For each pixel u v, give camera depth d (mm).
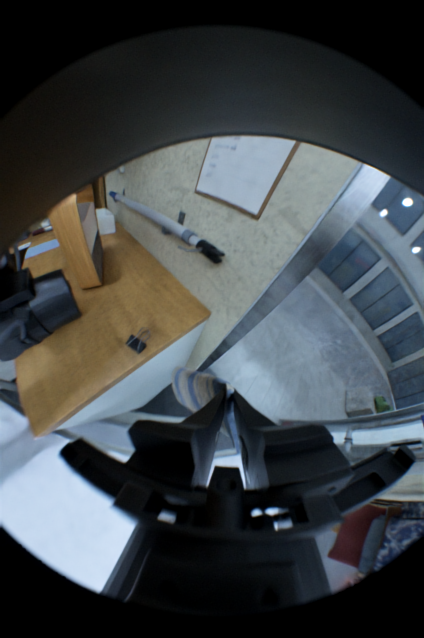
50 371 106
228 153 97
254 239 156
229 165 108
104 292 223
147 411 708
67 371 122
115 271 266
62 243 110
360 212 79
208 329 352
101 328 183
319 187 75
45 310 63
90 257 161
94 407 153
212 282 253
